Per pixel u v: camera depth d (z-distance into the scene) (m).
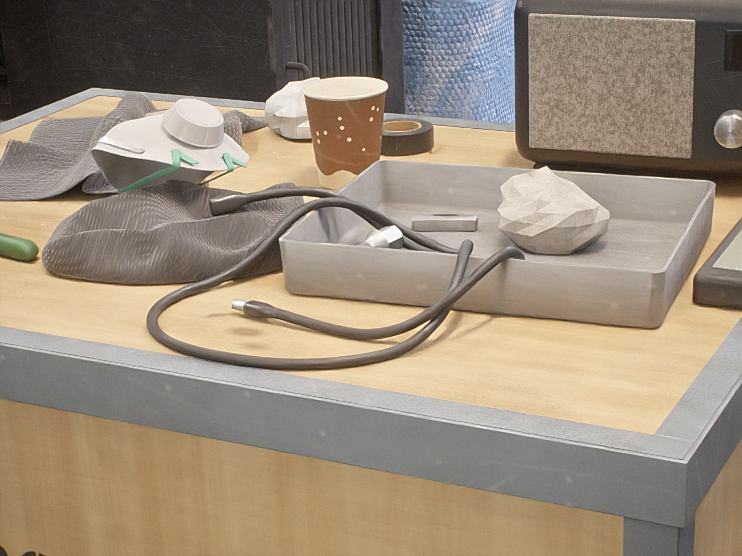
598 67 1.281
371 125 1.314
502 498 0.917
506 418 0.912
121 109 1.450
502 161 1.393
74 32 2.457
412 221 1.212
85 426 1.041
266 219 1.154
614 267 1.020
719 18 1.235
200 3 2.341
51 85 2.509
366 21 2.587
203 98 1.643
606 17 1.266
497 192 1.241
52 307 1.105
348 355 0.989
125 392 1.010
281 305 1.092
